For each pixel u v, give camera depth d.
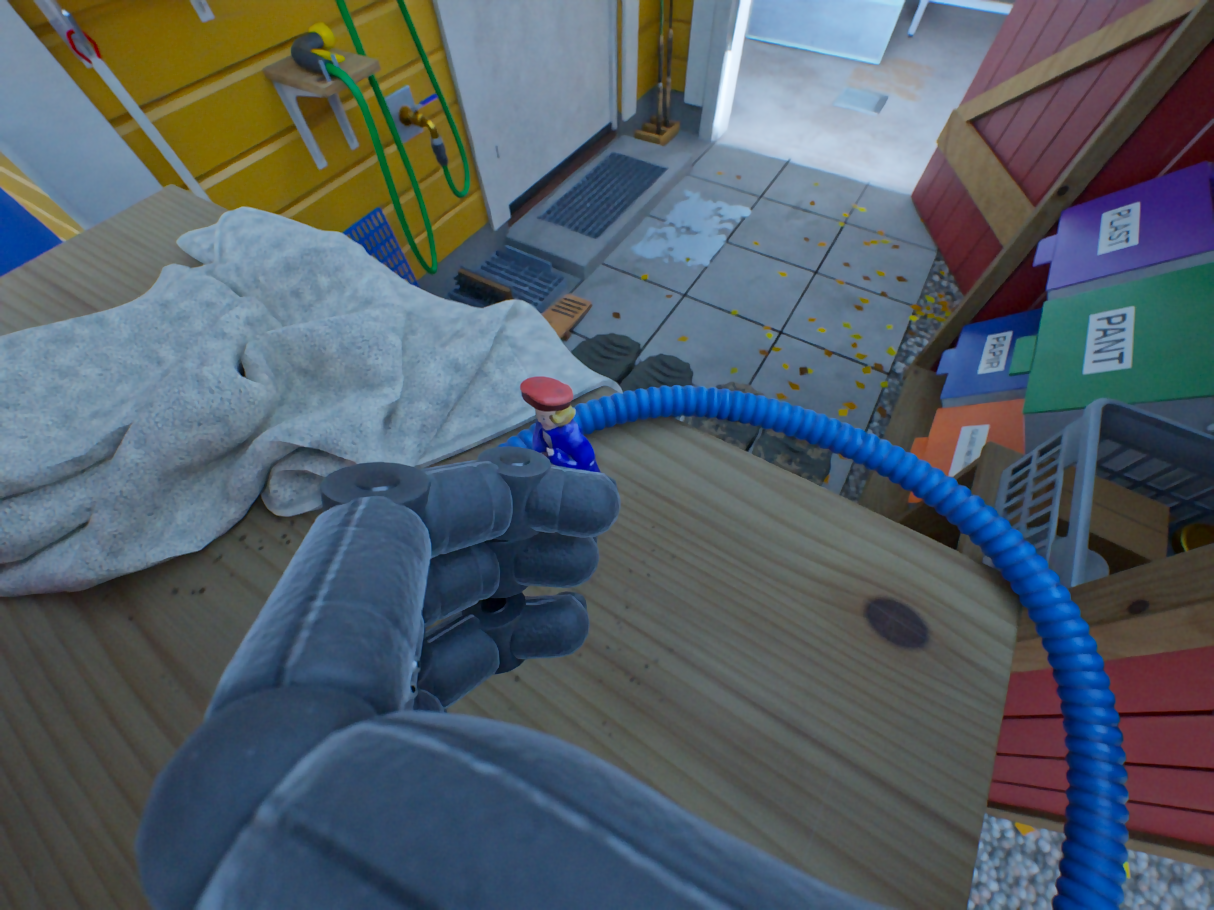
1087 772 0.171
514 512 0.092
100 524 0.189
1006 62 1.480
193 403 0.191
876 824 0.165
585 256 1.754
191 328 0.264
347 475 0.076
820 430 0.238
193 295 0.267
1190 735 0.415
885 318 1.648
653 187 1.979
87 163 0.791
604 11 1.780
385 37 1.126
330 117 1.105
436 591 0.092
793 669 0.191
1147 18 1.047
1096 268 0.805
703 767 0.175
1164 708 0.406
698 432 0.251
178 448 0.194
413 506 0.074
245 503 0.222
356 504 0.068
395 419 0.236
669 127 2.326
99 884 0.160
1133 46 1.098
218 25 0.866
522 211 1.879
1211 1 0.698
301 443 0.205
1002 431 0.965
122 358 0.244
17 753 0.181
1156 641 0.336
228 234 0.309
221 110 0.927
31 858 0.164
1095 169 0.908
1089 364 0.690
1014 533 0.200
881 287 1.730
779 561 0.214
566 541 0.106
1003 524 0.202
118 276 0.330
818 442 0.243
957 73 2.635
